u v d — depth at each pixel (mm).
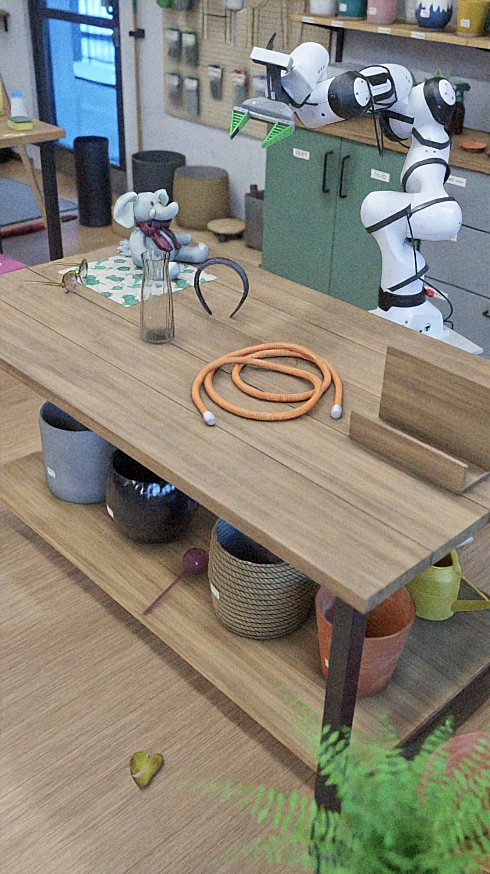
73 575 2441
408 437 1558
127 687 2099
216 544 1910
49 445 2326
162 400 1771
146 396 1783
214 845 1754
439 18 3176
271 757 1940
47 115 5849
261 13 4114
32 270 2366
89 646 2211
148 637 2244
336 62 3888
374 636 1931
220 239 4389
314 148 3597
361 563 1349
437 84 2202
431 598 2011
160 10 4639
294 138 3658
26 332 2027
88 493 2375
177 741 1969
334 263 3741
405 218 2149
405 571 1338
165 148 5009
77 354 1938
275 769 1913
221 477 1540
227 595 1923
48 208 3346
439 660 1937
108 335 2028
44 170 3271
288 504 1477
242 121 1900
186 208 4495
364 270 3631
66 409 1769
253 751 1952
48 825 1780
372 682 1805
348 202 3566
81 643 2219
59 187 5712
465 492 1524
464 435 1573
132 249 2338
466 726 2031
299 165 3690
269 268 4051
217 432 1671
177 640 1964
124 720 2015
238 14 4220
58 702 2054
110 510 2191
